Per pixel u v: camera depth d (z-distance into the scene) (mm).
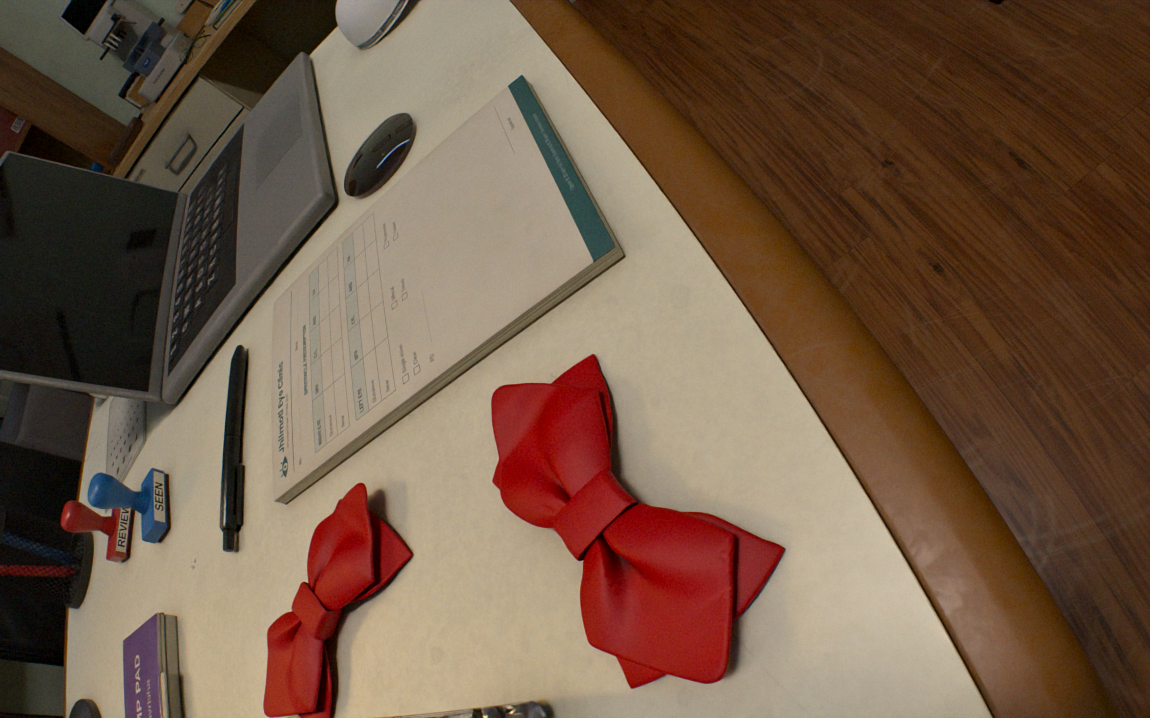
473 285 244
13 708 1636
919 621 120
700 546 147
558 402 192
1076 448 639
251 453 316
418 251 277
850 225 963
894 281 883
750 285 182
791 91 1143
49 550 405
